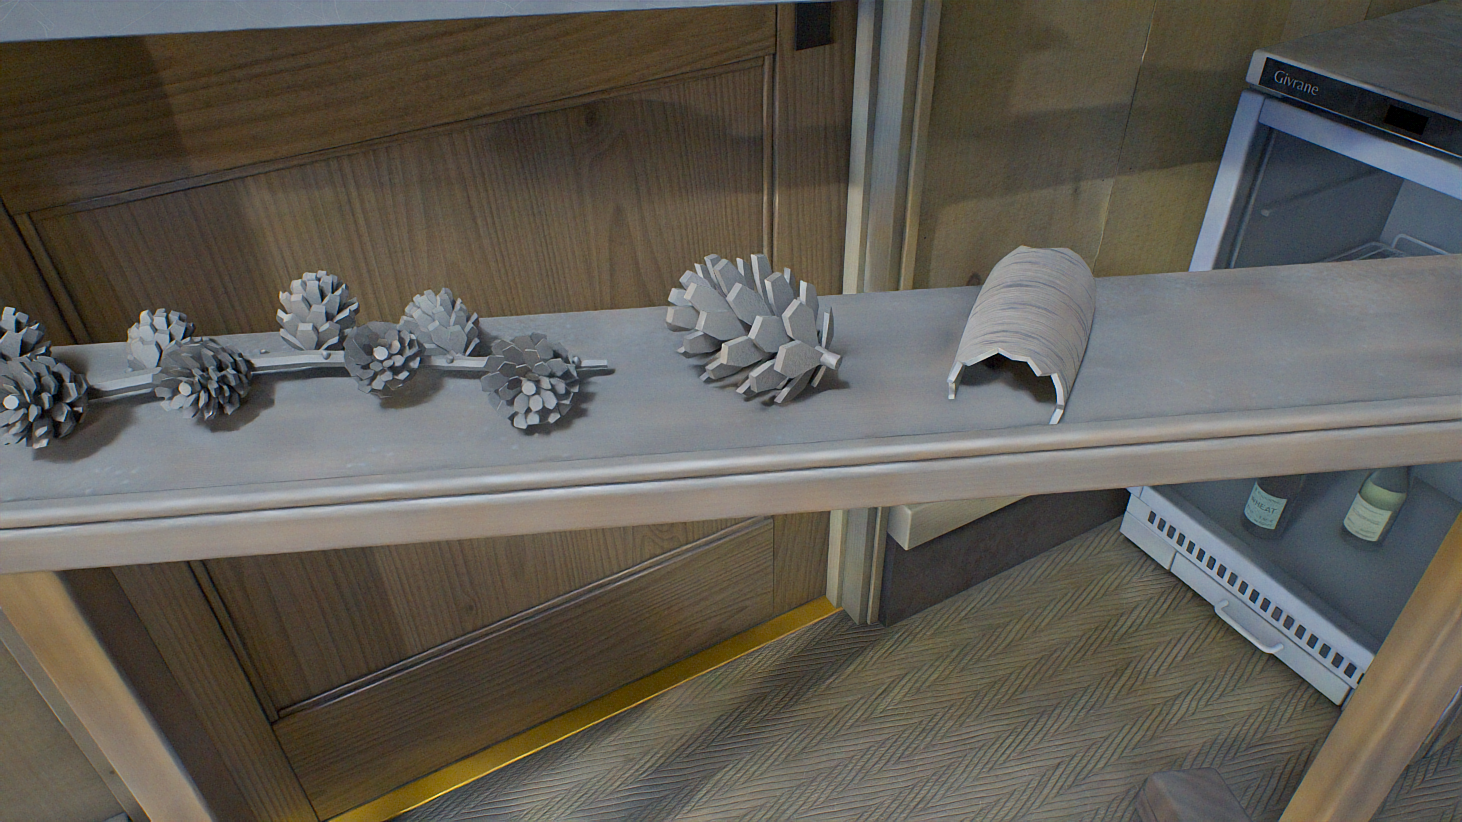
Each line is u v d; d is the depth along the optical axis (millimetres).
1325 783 974
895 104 1109
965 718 1491
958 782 1409
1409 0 1457
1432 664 831
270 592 1145
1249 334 514
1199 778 1292
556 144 1022
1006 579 1706
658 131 1071
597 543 1364
